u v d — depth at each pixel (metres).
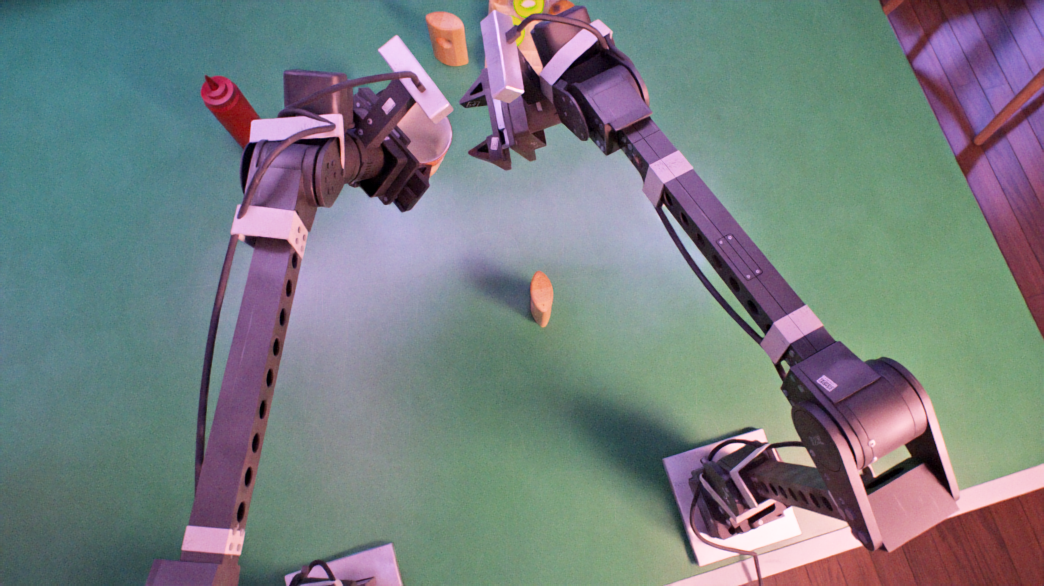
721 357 1.157
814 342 0.598
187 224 1.218
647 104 0.759
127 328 1.173
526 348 1.162
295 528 1.094
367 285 1.190
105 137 1.260
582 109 0.763
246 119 1.150
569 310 1.177
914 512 0.576
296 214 0.647
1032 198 2.076
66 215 1.224
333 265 1.199
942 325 1.168
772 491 0.835
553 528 1.092
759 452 0.885
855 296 1.181
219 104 1.089
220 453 0.575
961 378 1.146
